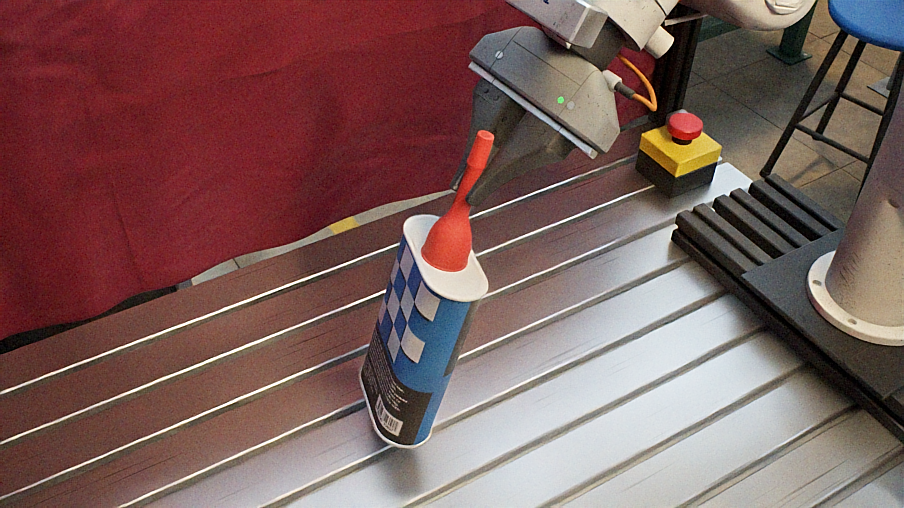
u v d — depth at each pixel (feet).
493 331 2.962
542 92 2.026
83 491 2.490
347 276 3.138
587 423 2.697
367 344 2.909
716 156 3.474
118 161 2.698
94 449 2.592
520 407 2.736
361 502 2.484
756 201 3.281
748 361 2.891
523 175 3.581
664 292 3.113
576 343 2.931
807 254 3.046
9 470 2.535
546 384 2.803
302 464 2.570
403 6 2.903
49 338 2.899
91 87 2.515
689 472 2.578
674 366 2.868
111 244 2.871
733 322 3.016
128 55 2.502
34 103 2.438
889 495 2.536
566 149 2.043
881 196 2.544
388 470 2.561
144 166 2.743
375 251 3.235
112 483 2.511
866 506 2.509
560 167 3.625
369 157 3.242
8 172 2.528
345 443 2.626
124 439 2.619
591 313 3.032
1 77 2.347
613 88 1.995
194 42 2.607
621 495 2.518
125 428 2.648
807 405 2.765
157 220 2.889
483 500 2.497
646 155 3.527
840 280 2.788
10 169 2.524
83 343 2.886
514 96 2.109
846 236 2.746
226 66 2.703
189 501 2.475
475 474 2.590
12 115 2.424
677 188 3.467
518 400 2.755
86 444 2.604
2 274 2.745
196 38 2.602
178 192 2.873
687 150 3.429
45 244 2.723
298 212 3.187
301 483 2.524
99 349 2.869
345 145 3.145
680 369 2.887
